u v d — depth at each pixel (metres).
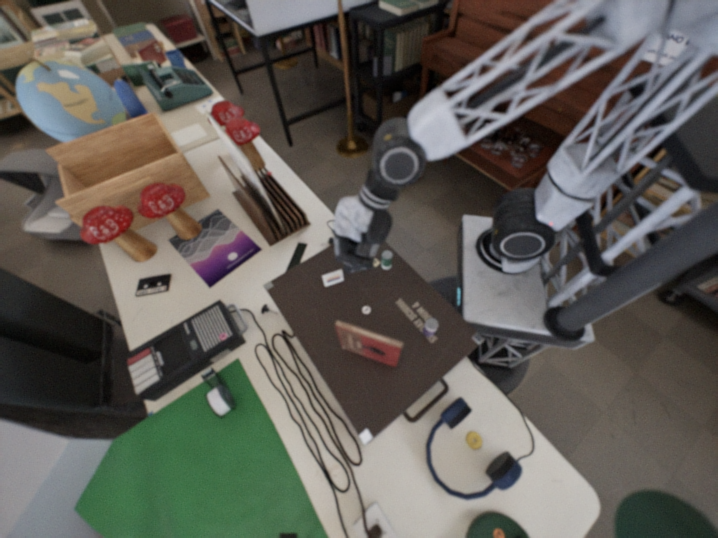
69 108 1.001
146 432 0.692
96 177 1.135
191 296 0.891
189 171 1.020
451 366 0.597
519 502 0.600
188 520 0.597
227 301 0.877
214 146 1.313
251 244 0.994
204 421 0.700
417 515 0.593
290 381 0.745
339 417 0.691
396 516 0.594
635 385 1.389
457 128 0.379
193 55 3.570
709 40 0.325
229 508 0.608
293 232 1.007
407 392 0.573
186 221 0.972
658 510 0.338
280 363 0.771
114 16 3.065
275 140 2.574
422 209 2.062
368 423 0.545
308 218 1.054
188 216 0.981
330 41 3.166
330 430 0.682
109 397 1.312
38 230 1.843
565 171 0.528
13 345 0.996
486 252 0.785
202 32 3.523
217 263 0.955
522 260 0.717
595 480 1.197
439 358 0.607
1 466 0.565
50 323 1.165
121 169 1.168
